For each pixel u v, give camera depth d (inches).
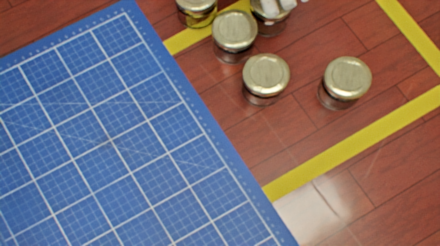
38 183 25.14
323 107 26.55
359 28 27.89
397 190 25.33
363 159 25.77
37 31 27.65
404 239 24.64
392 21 28.04
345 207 25.06
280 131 26.15
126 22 27.73
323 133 26.14
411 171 25.62
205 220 24.70
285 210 24.99
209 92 26.73
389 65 27.27
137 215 24.74
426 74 27.15
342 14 28.13
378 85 26.94
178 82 26.75
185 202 24.94
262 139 26.02
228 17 25.34
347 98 24.35
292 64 27.24
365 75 24.49
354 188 25.34
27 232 24.45
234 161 25.56
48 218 24.66
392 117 26.42
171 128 26.02
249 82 24.33
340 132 26.17
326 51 27.48
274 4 22.71
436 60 27.37
